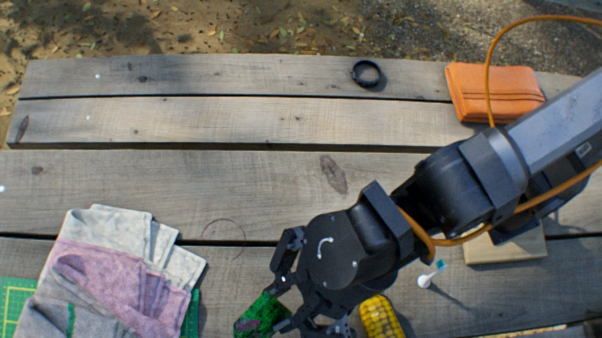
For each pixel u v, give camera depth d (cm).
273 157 72.1
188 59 115.8
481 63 176.6
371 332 58.5
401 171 72.2
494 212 32.7
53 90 110.5
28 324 52.1
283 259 51.1
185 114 109.1
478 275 65.8
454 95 112.5
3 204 66.5
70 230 61.3
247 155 72.0
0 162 69.4
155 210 67.7
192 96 112.7
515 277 65.8
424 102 115.6
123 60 115.0
